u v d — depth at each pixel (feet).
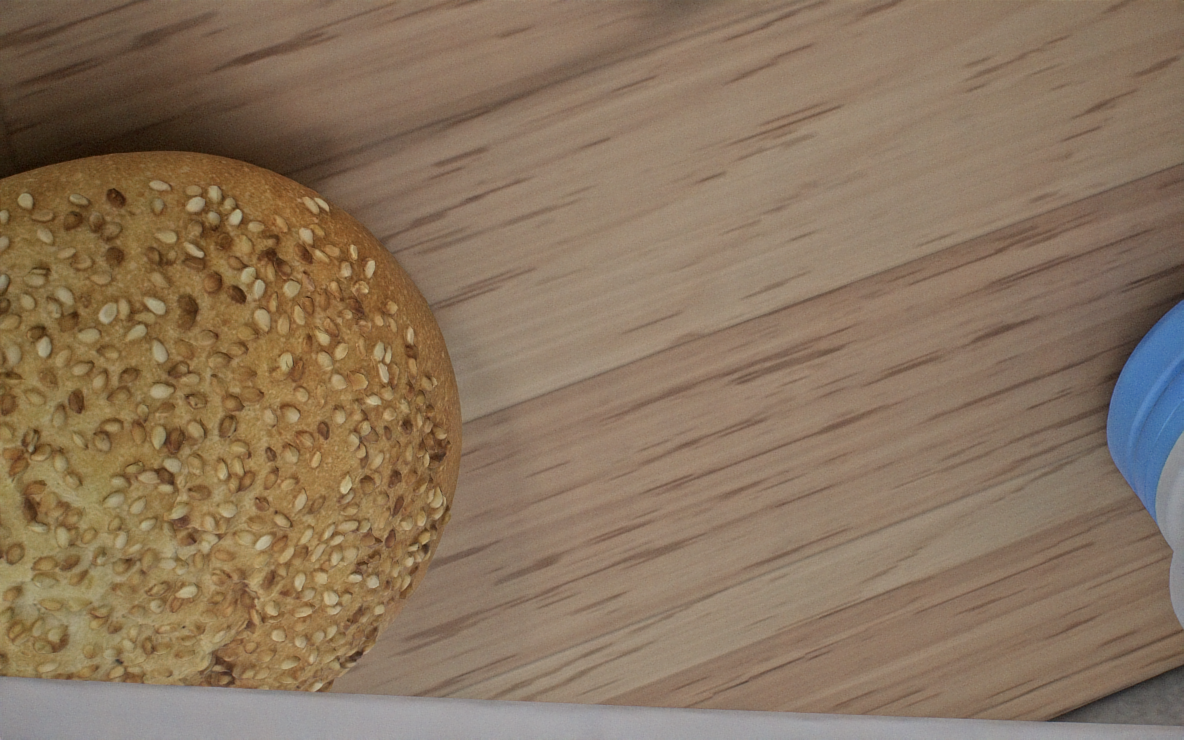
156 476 1.085
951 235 1.334
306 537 1.126
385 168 1.197
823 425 1.375
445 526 1.326
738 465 1.370
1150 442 1.392
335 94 1.167
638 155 1.241
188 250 1.092
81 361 1.075
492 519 1.334
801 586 1.435
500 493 1.326
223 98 1.148
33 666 1.114
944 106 1.286
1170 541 1.404
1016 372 1.402
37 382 1.073
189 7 1.118
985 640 1.511
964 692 1.530
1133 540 1.508
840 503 1.411
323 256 1.123
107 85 1.125
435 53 1.172
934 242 1.332
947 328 1.368
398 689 1.376
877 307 1.343
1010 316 1.378
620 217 1.257
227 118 1.155
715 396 1.339
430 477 1.173
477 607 1.363
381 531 1.155
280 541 1.121
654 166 1.247
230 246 1.101
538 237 1.247
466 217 1.227
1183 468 1.374
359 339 1.126
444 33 1.168
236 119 1.156
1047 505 1.467
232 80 1.145
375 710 0.167
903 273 1.337
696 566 1.400
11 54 1.102
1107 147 1.337
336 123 1.175
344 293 1.126
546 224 1.245
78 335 1.075
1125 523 1.497
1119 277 1.390
